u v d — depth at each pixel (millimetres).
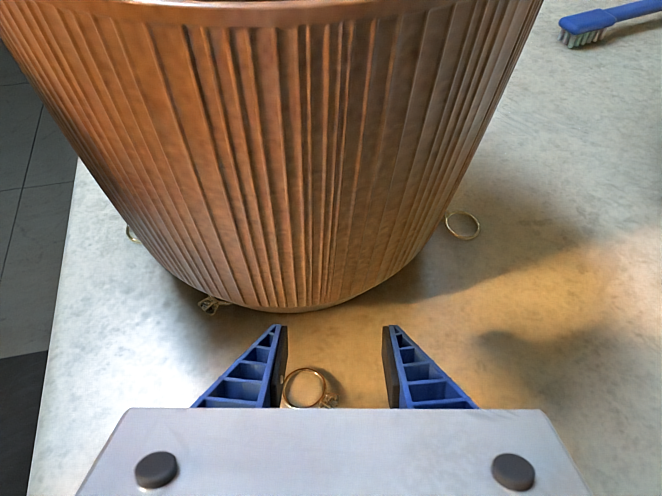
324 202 148
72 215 284
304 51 106
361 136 129
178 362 227
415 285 256
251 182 138
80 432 206
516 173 311
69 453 201
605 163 318
